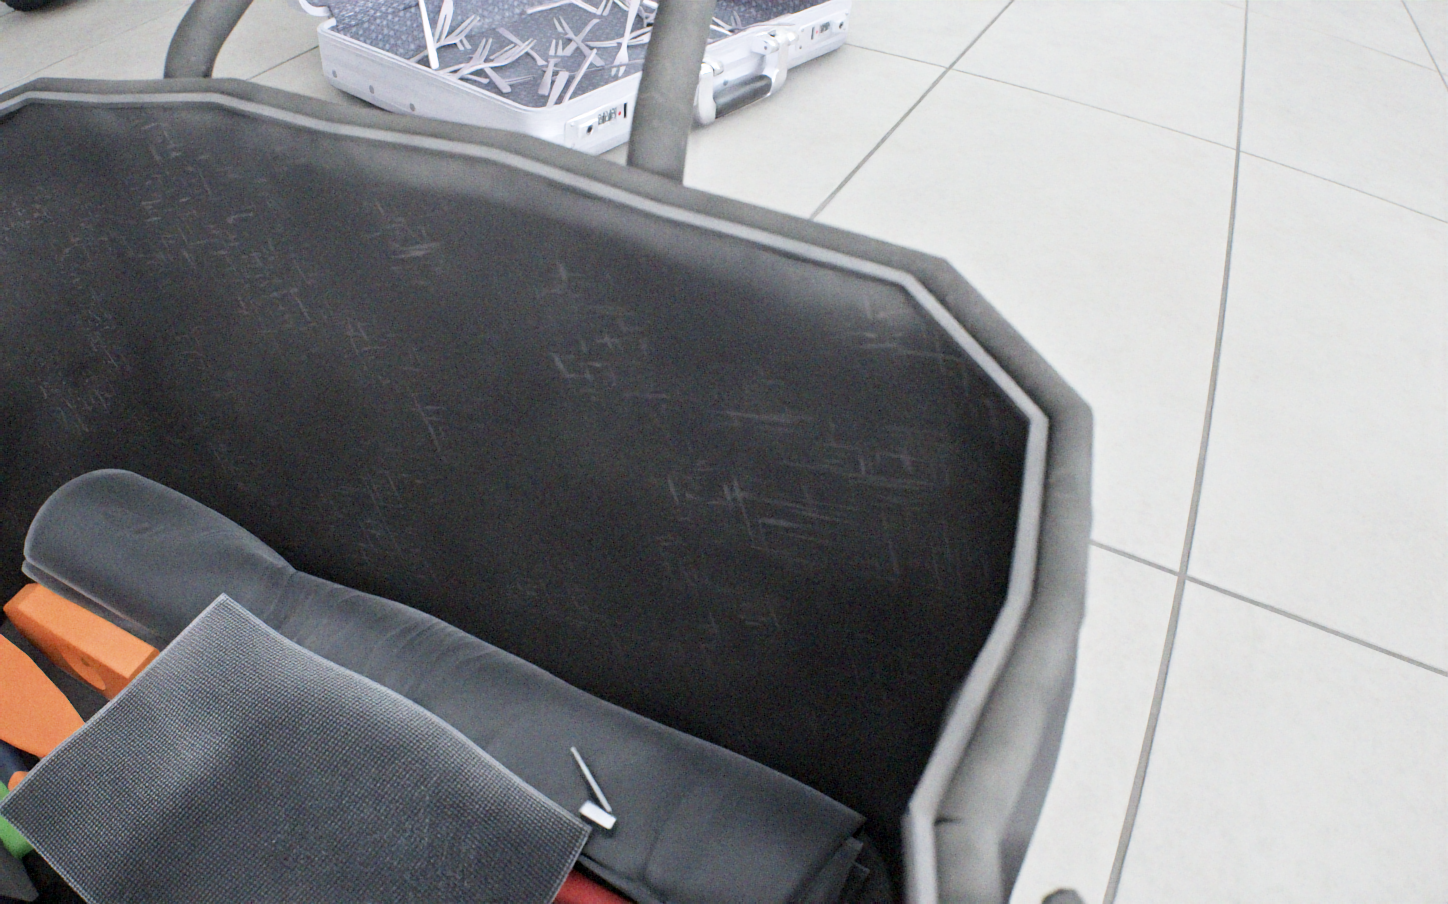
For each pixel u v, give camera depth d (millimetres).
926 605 279
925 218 736
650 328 258
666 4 240
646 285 247
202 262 319
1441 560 493
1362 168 893
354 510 376
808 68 955
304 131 256
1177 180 823
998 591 255
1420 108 1066
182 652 332
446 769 304
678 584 324
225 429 377
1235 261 723
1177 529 505
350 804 294
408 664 339
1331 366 626
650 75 236
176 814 288
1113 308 660
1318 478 540
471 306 280
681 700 362
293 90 888
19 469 400
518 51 909
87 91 280
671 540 313
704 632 334
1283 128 948
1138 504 518
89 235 335
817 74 944
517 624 379
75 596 363
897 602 285
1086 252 714
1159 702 425
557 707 335
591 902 322
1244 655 444
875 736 332
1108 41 1100
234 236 300
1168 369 611
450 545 360
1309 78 1089
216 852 283
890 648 301
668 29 237
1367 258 749
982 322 211
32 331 372
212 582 355
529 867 289
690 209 224
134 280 343
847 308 227
